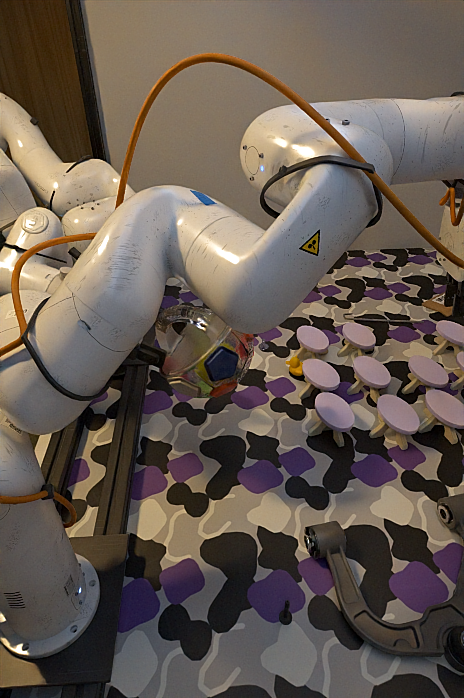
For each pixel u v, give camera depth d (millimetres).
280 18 1132
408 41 1174
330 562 641
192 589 639
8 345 373
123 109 1232
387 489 766
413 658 568
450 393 952
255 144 405
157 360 659
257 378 1000
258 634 592
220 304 369
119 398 956
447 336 1021
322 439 857
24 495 406
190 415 913
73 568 536
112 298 366
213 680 552
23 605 489
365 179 358
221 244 373
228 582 646
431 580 644
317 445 845
